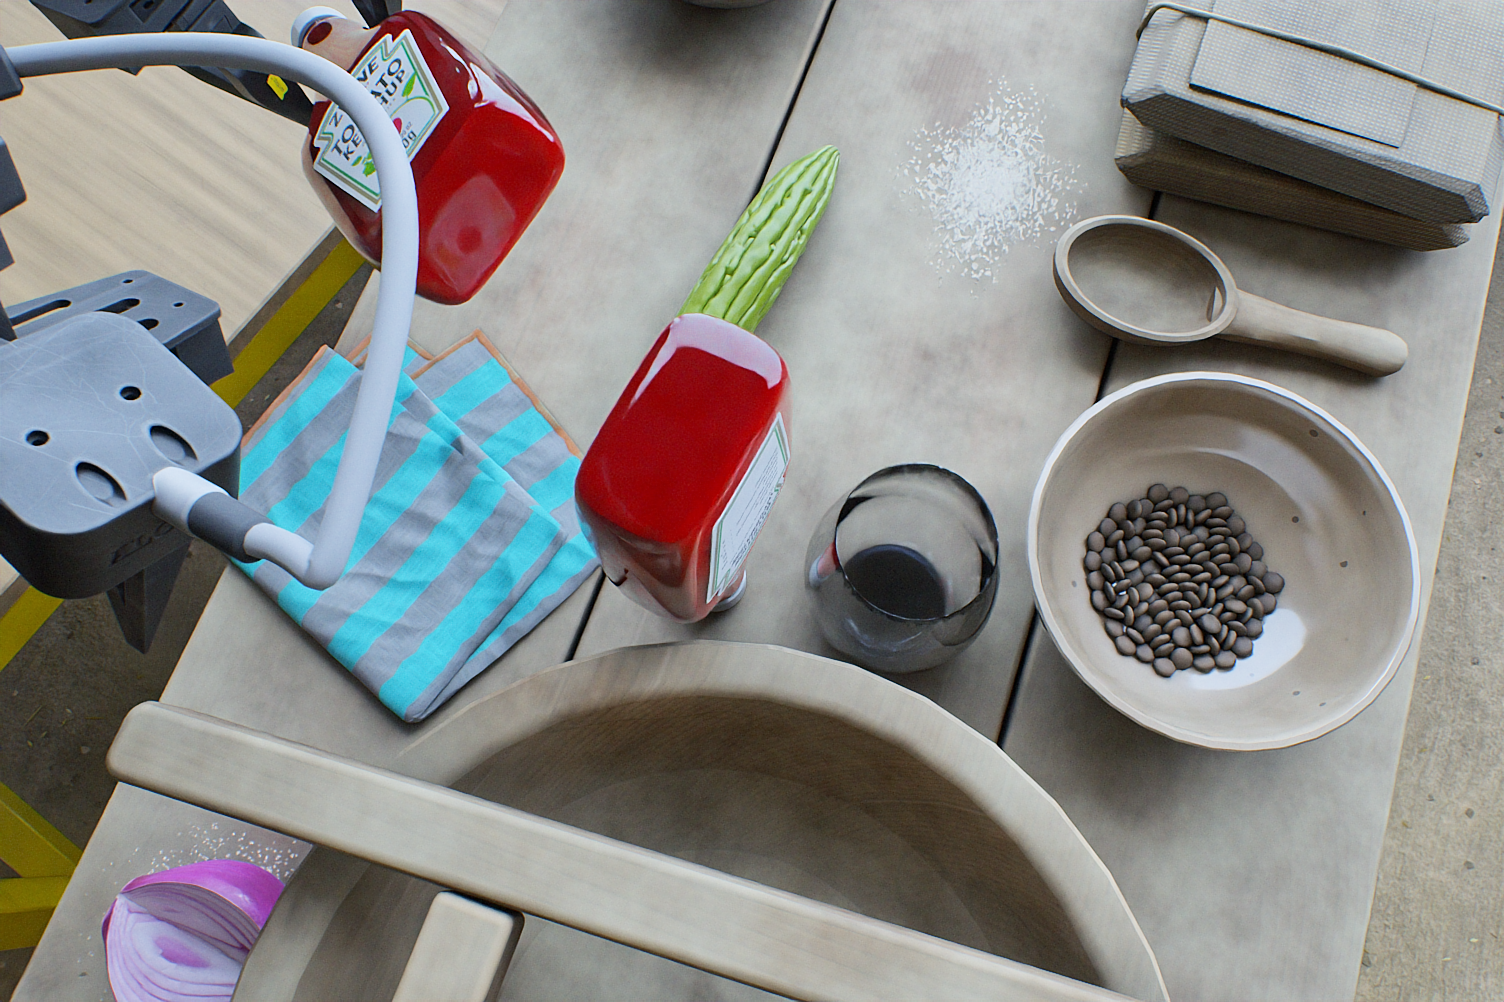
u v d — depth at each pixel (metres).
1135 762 0.499
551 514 0.533
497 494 0.527
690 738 0.436
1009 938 0.421
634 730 0.429
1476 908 1.041
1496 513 1.148
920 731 0.406
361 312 0.567
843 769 0.433
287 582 0.513
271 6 0.712
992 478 0.537
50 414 0.222
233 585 0.528
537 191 0.383
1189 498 0.514
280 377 1.210
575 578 0.521
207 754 0.370
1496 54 0.518
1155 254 0.554
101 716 1.109
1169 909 0.481
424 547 0.523
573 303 0.567
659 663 0.414
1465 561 1.134
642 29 0.613
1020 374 0.553
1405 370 0.550
